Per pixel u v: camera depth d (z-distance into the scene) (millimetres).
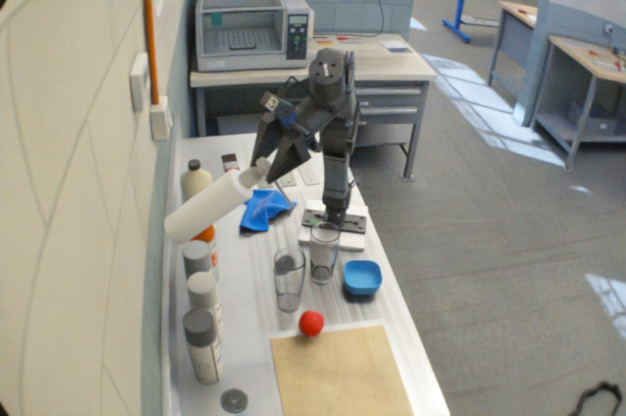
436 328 2305
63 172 432
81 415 377
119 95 726
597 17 3408
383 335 1163
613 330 2280
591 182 3440
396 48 3028
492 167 3468
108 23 623
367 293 1251
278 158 844
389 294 1277
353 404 1009
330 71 802
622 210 3183
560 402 1943
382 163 3395
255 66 2594
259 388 1032
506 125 4018
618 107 4013
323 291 1271
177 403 945
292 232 1442
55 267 387
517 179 3372
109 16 625
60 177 422
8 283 274
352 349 1126
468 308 2413
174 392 931
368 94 2797
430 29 5955
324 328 1178
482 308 2415
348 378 1062
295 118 845
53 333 355
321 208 1511
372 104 2845
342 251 1393
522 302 2454
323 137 1113
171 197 1341
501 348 2214
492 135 3850
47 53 368
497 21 5970
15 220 301
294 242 1409
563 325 2326
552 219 3035
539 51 3577
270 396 1018
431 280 2557
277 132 887
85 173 516
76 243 462
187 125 2450
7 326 257
